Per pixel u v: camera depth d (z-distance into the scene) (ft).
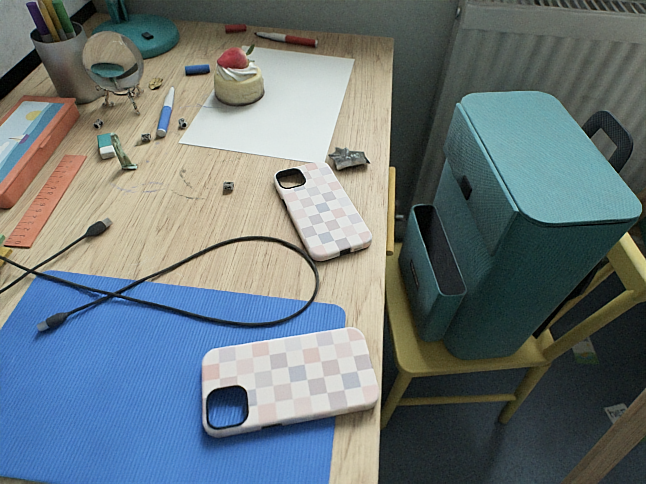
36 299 1.434
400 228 4.392
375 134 2.080
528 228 1.616
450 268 2.320
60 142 1.967
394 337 2.588
